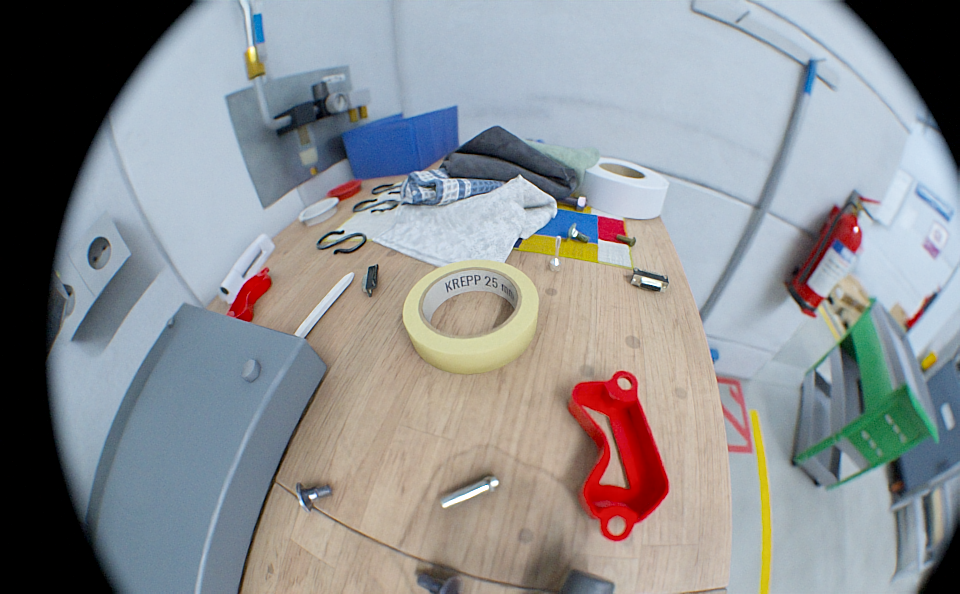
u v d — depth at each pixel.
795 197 0.507
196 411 0.109
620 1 0.279
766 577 0.595
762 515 0.780
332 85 0.337
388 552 0.121
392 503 0.140
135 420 0.085
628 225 0.349
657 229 0.350
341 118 0.413
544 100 0.557
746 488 0.874
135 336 0.127
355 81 0.390
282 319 0.233
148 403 0.100
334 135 0.420
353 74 0.372
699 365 0.205
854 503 0.644
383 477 0.149
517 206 0.275
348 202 0.425
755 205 0.597
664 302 0.251
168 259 0.169
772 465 0.917
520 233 0.280
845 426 0.591
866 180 0.298
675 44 0.334
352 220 0.365
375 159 0.466
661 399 0.186
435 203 0.281
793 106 0.307
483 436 0.170
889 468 0.658
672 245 0.324
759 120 0.397
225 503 0.083
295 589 0.092
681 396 0.187
